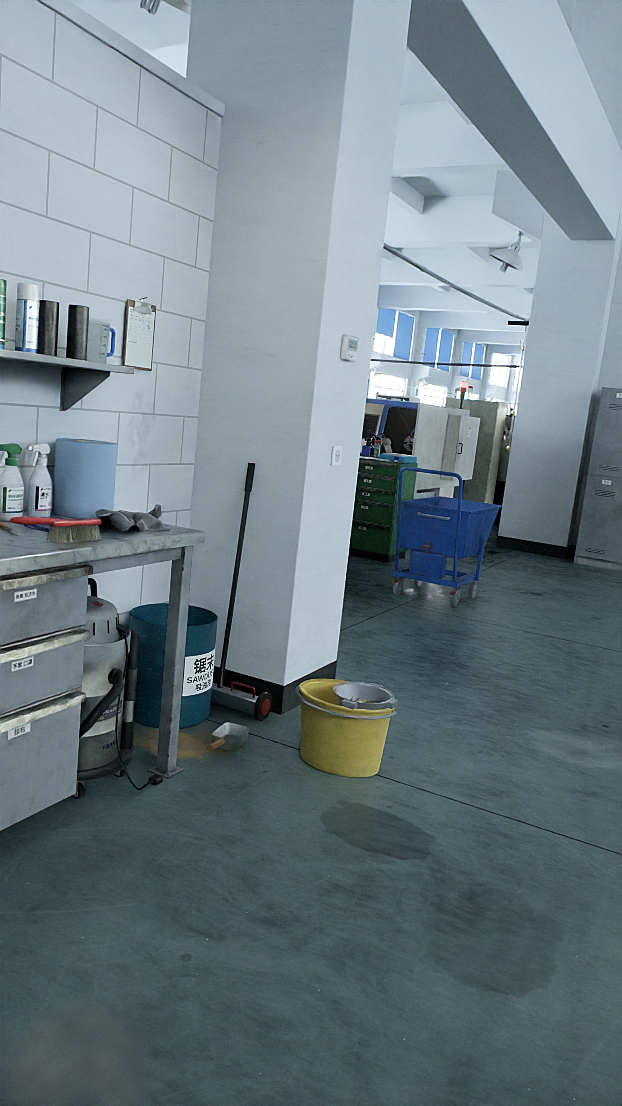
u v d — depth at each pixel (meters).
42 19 2.468
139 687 3.168
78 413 2.880
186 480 3.502
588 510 8.297
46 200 2.597
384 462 7.236
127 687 2.720
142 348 3.088
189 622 3.445
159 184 3.039
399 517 5.798
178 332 3.284
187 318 3.319
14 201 2.493
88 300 2.829
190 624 3.445
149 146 2.959
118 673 2.571
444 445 8.281
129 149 2.875
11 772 2.147
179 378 3.341
